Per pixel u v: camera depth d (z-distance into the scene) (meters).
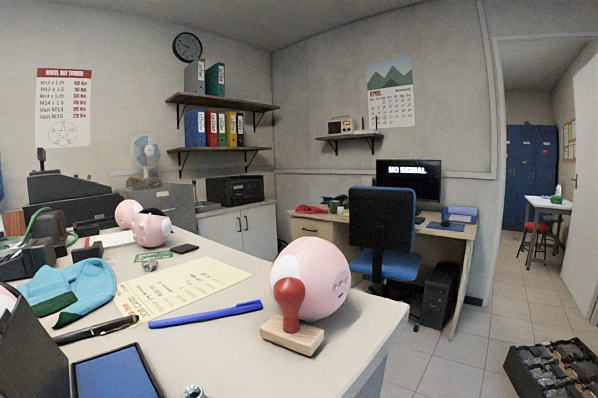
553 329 1.197
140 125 1.825
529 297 1.652
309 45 2.428
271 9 1.860
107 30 1.462
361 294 0.340
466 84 1.566
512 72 2.729
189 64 1.954
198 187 2.305
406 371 1.197
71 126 1.408
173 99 1.895
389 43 1.891
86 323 0.245
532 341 1.164
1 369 0.072
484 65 1.446
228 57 2.377
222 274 0.416
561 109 2.598
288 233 3.019
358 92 2.173
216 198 2.225
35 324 0.138
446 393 0.988
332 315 0.294
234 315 0.297
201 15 1.829
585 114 1.384
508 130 3.348
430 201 1.754
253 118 2.719
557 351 0.874
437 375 1.123
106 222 0.734
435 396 0.987
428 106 1.794
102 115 1.578
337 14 1.957
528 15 1.131
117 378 0.163
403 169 1.845
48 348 0.138
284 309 0.230
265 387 0.185
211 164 2.370
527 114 3.397
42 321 0.227
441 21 1.567
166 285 0.368
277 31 2.273
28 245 0.343
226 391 0.179
